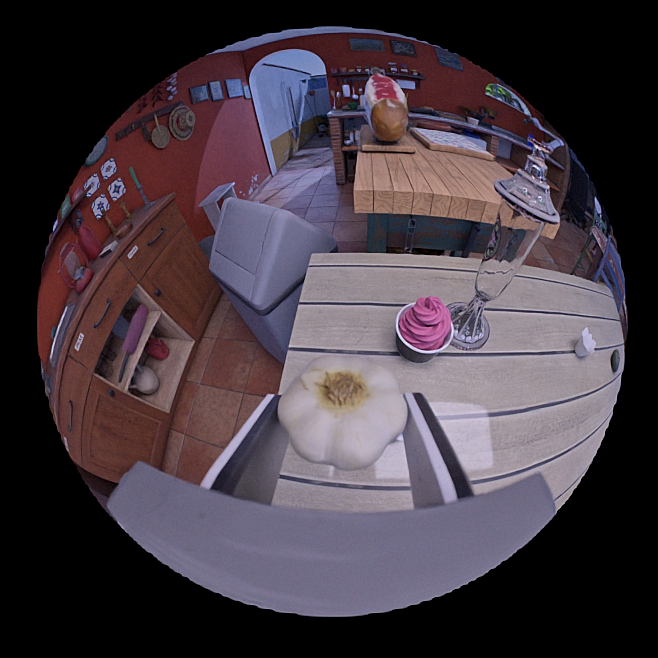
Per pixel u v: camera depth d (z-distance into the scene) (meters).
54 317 0.475
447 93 1.546
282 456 0.081
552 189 1.792
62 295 0.540
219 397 1.144
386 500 0.253
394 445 0.298
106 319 0.647
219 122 1.551
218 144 1.669
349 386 0.077
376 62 1.373
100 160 0.502
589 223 1.662
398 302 0.445
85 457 0.358
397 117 0.478
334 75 1.555
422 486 0.053
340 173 2.375
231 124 1.748
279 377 1.185
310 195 2.404
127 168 0.802
